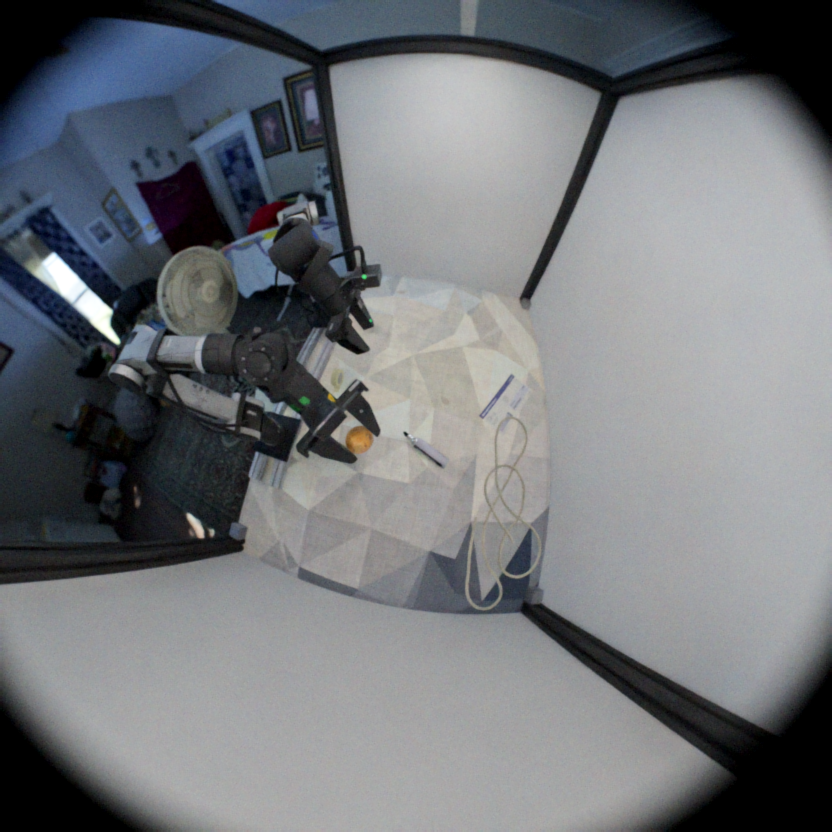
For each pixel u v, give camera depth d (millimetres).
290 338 1826
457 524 478
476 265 770
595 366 398
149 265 1229
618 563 202
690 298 129
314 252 240
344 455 342
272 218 1307
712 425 106
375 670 164
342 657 179
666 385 195
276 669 116
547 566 389
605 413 350
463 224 617
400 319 770
